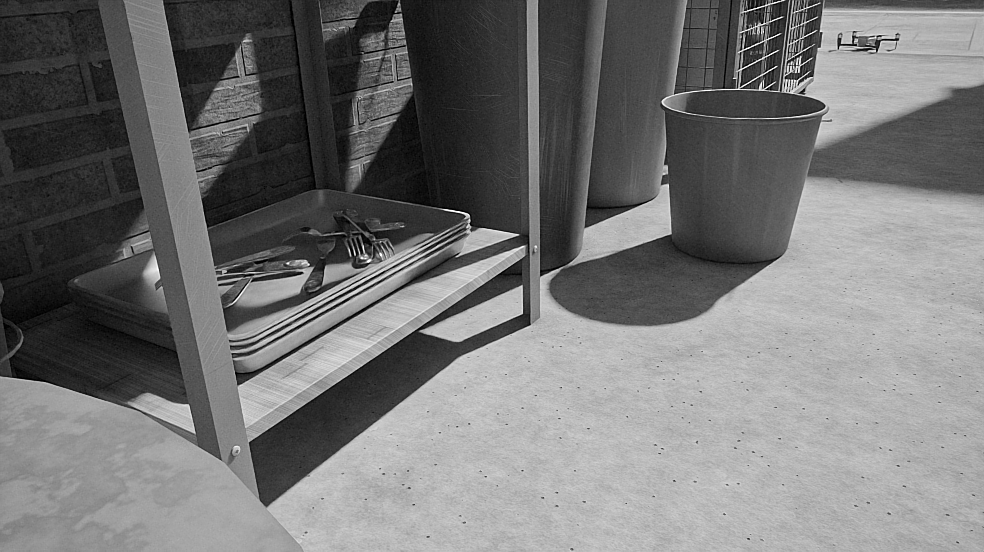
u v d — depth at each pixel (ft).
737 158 4.287
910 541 2.446
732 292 4.241
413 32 4.161
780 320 3.908
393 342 2.941
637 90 5.285
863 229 5.104
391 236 3.672
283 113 4.132
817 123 4.332
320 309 2.829
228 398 2.258
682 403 3.225
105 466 0.476
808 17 9.513
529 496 2.704
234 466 2.330
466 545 2.490
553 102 4.118
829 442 2.943
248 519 0.427
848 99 9.316
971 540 2.442
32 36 2.962
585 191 4.632
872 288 4.234
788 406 3.180
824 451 2.892
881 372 3.408
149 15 1.820
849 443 2.933
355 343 2.843
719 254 4.612
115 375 2.675
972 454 2.848
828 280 4.352
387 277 3.167
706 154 4.363
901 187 5.943
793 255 4.716
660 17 5.116
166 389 2.577
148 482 0.460
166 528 0.422
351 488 2.775
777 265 4.577
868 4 23.103
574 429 3.074
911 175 6.237
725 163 4.326
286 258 3.444
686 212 4.648
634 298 4.207
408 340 3.829
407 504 2.684
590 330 3.869
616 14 5.016
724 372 3.449
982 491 2.656
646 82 5.286
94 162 3.270
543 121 4.142
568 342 3.758
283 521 2.623
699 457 2.881
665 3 5.094
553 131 4.196
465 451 2.960
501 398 3.304
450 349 3.728
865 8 21.771
